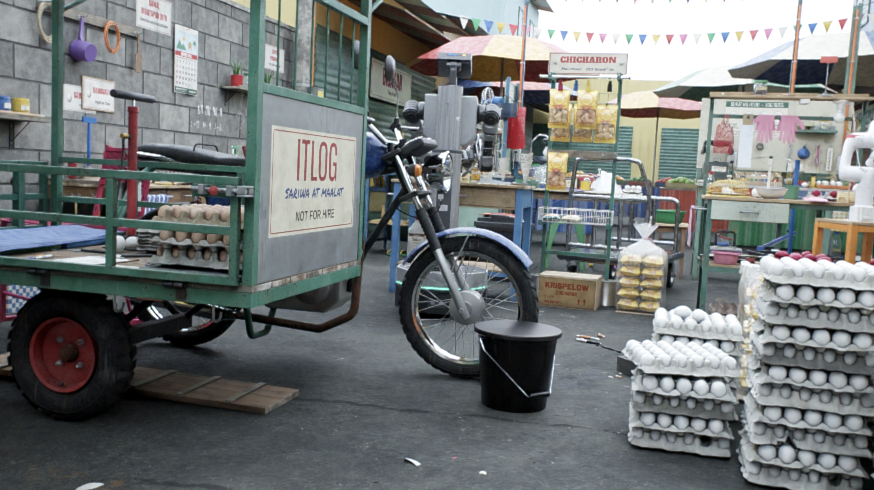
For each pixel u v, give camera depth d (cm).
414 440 247.2
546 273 523.2
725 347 281.8
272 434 246.3
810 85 997.9
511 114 724.3
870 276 215.0
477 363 322.1
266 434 246.0
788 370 223.4
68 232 299.8
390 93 1121.0
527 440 252.7
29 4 486.6
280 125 224.7
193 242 225.5
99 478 207.2
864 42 772.0
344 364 337.7
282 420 260.1
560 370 346.9
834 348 216.7
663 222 713.4
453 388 308.9
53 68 316.3
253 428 251.0
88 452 224.8
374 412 273.4
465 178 534.1
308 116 241.6
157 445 232.4
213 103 685.0
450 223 451.3
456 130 448.7
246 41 730.2
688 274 746.3
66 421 249.8
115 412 260.5
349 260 281.7
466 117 457.9
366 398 289.5
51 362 252.2
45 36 493.0
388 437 248.7
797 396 220.9
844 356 219.0
